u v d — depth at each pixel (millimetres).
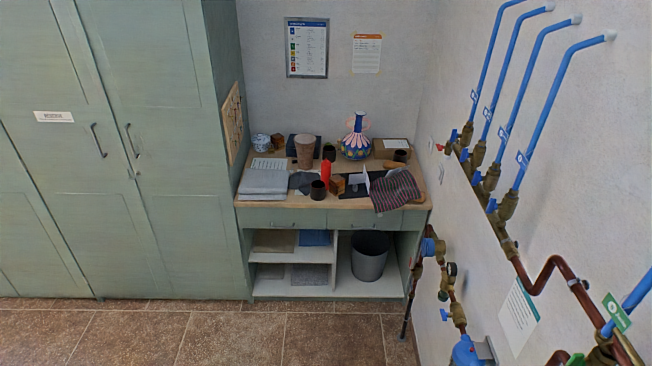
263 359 2238
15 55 1528
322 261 2330
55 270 2292
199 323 2414
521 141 1129
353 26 2044
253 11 1995
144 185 1923
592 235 827
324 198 2012
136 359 2216
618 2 766
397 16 2015
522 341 1101
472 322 1465
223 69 1742
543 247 1008
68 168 1859
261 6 1981
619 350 646
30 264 2259
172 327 2386
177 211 2022
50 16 1442
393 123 2391
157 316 2445
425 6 1987
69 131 1738
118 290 2414
